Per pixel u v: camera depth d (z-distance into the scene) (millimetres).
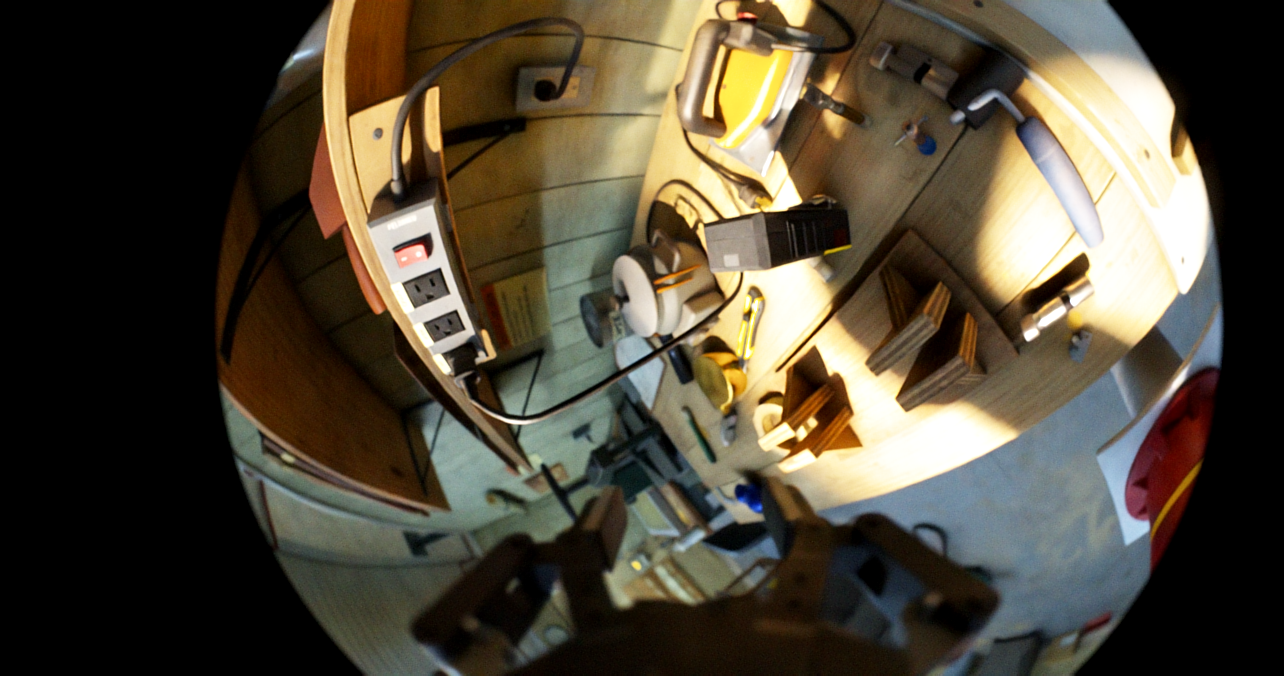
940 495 1159
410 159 108
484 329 264
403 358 198
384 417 391
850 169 286
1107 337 122
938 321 185
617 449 871
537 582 62
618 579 3050
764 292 440
